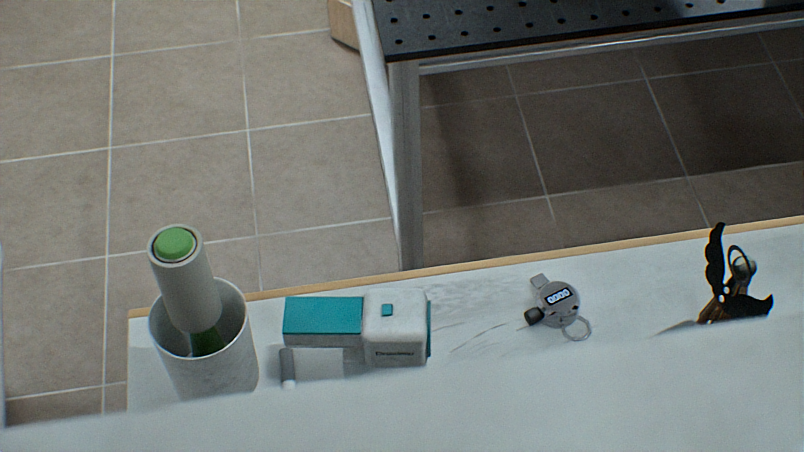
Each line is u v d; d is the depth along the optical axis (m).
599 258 1.142
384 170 2.147
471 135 2.493
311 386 0.366
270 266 2.271
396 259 2.274
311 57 2.672
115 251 2.307
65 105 2.589
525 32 1.619
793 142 2.453
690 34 1.676
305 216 2.354
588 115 2.523
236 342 0.965
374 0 1.674
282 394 0.364
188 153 2.480
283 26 2.748
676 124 2.497
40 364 2.134
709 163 2.420
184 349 1.065
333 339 0.994
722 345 0.372
